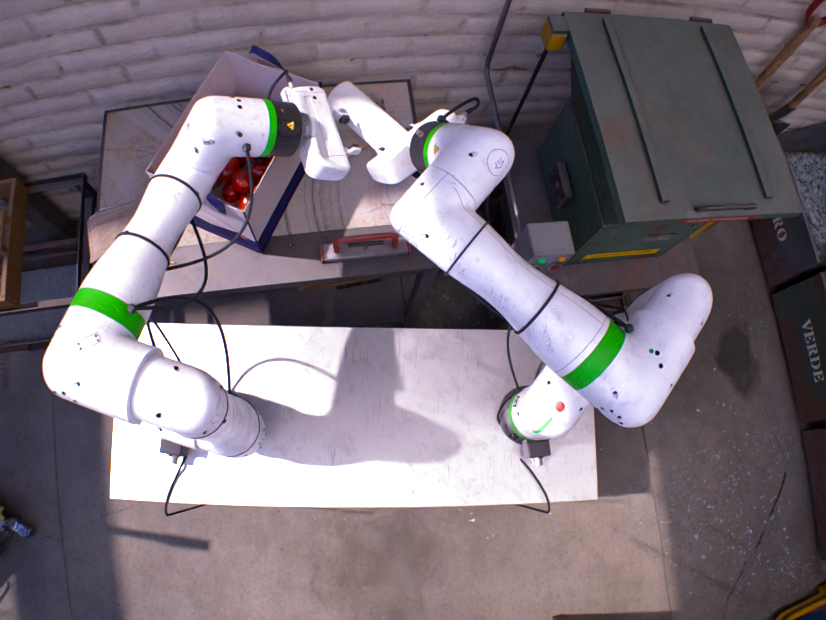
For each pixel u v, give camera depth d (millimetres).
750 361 2410
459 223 864
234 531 1987
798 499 2275
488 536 2094
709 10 1481
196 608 1895
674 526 2183
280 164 1321
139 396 769
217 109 874
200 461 1354
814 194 2397
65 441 1980
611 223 1417
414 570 2031
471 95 1819
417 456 1423
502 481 1432
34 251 2012
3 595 1789
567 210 1658
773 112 2101
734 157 1254
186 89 1547
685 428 2293
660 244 1667
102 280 818
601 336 854
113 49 1313
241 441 1059
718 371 2377
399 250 1483
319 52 1505
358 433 1420
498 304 891
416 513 2085
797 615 2006
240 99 915
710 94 1296
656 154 1223
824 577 2195
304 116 1028
